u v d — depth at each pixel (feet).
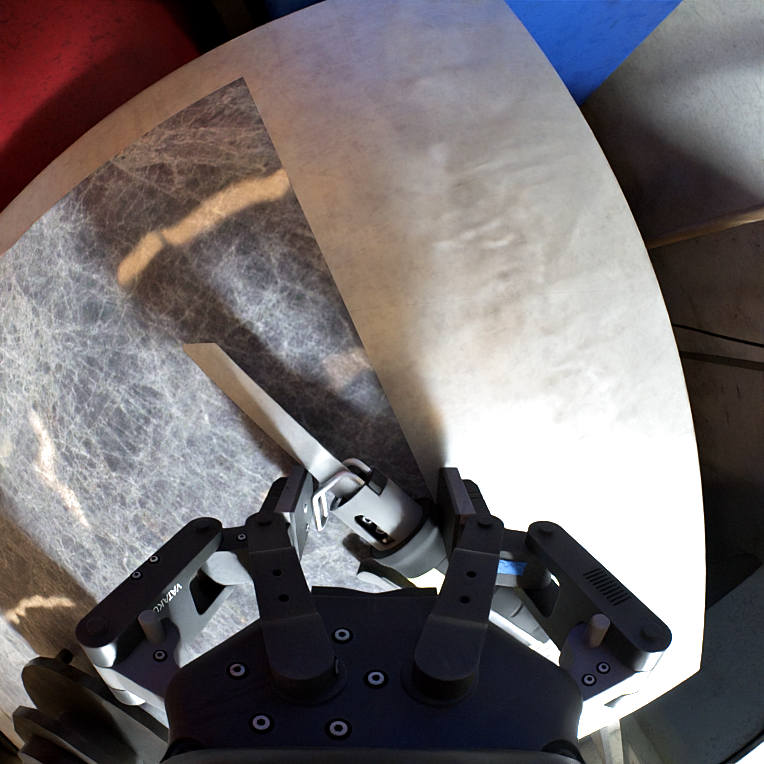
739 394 2.485
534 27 1.342
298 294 0.509
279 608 0.242
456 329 0.516
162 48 0.805
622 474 0.542
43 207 0.491
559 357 0.519
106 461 0.543
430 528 0.455
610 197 0.488
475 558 0.301
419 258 0.504
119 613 0.224
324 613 0.263
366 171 0.490
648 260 0.500
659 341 0.515
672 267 2.843
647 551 0.561
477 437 0.534
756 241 1.781
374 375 0.522
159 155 0.482
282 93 0.473
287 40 0.459
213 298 0.510
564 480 0.542
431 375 0.524
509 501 0.546
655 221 2.793
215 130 0.478
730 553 2.028
